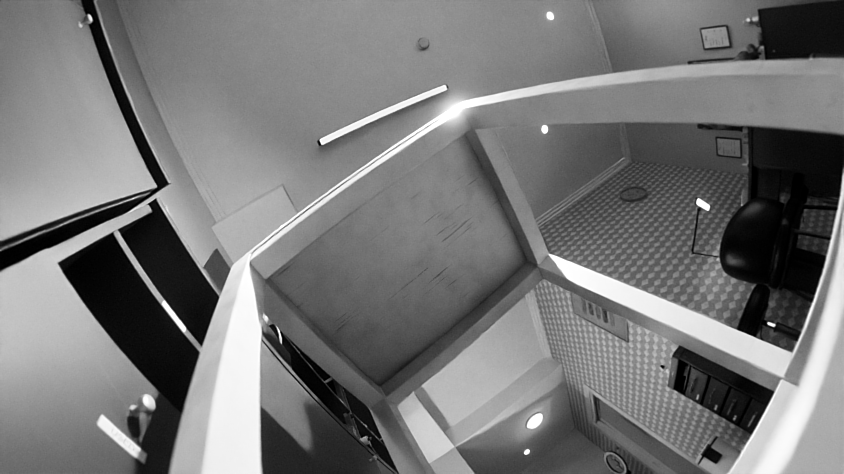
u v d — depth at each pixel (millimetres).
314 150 2476
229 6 1887
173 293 526
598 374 3342
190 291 542
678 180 3239
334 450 599
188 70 1886
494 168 552
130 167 392
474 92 2970
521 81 3171
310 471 438
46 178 191
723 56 2330
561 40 3286
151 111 1656
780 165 1293
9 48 147
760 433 216
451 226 584
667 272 2211
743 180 2666
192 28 1808
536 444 4450
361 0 2319
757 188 1547
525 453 4383
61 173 217
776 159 1303
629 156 4136
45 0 207
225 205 2254
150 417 222
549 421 4412
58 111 229
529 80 3211
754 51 1777
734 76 161
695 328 364
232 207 2282
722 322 1609
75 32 285
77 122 267
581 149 3762
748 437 1593
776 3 1578
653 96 231
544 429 4417
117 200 331
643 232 2757
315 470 456
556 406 4373
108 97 371
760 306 1023
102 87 355
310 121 2407
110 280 338
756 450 206
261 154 2298
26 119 171
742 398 1188
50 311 161
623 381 2937
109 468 140
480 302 654
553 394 4236
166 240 503
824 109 114
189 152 2023
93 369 183
